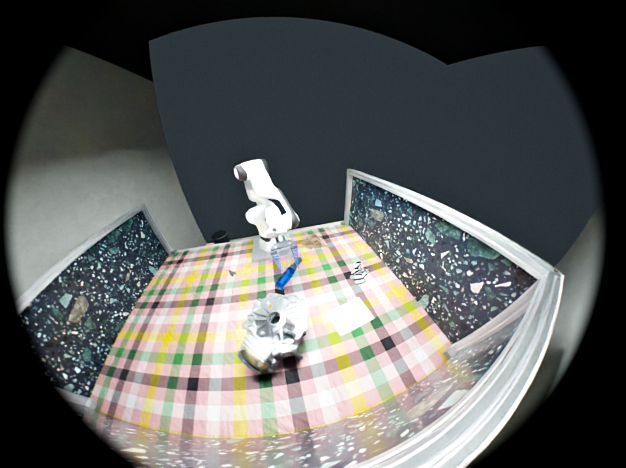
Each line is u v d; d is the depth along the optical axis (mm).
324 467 76
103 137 640
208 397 335
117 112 722
